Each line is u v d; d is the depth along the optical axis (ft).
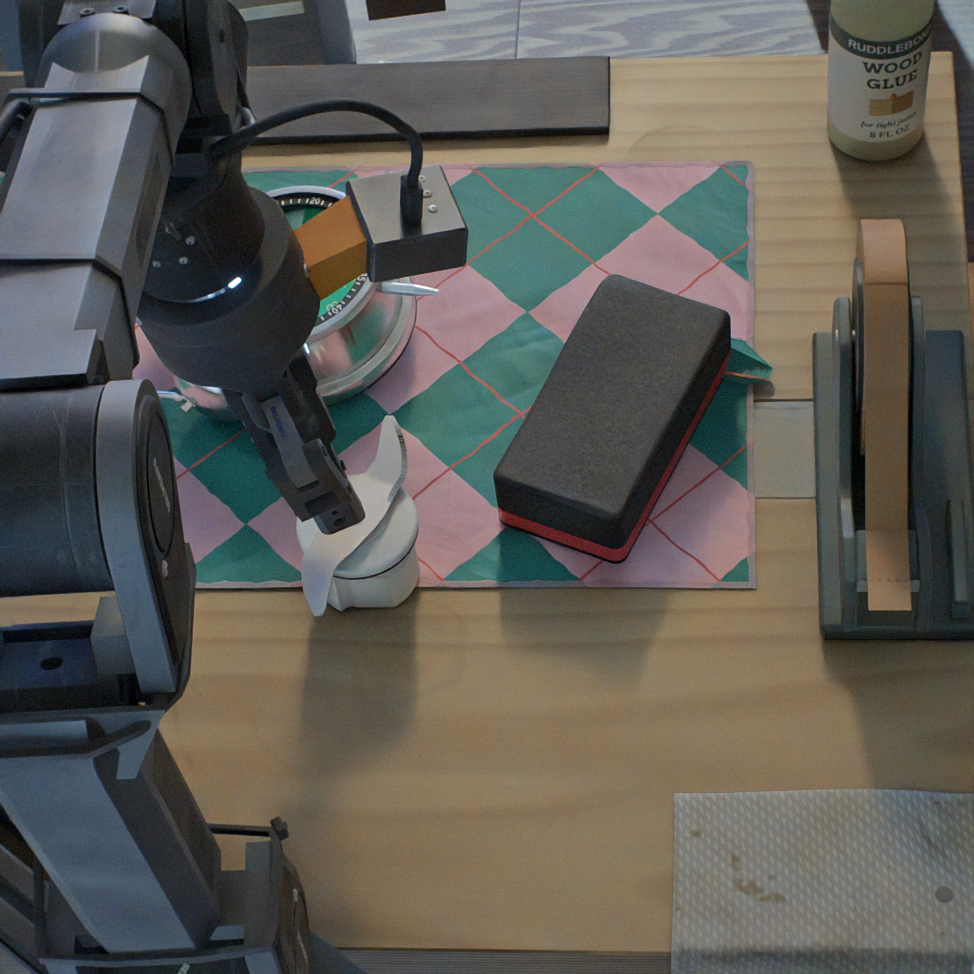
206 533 4.139
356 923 3.713
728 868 3.711
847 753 3.807
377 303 4.178
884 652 3.904
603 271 4.391
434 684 3.939
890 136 4.425
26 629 2.539
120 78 2.878
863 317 3.844
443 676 3.946
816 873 3.694
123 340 2.554
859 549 3.806
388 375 4.300
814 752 3.813
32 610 4.085
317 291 3.479
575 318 4.336
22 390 2.383
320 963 3.549
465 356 4.308
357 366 4.219
